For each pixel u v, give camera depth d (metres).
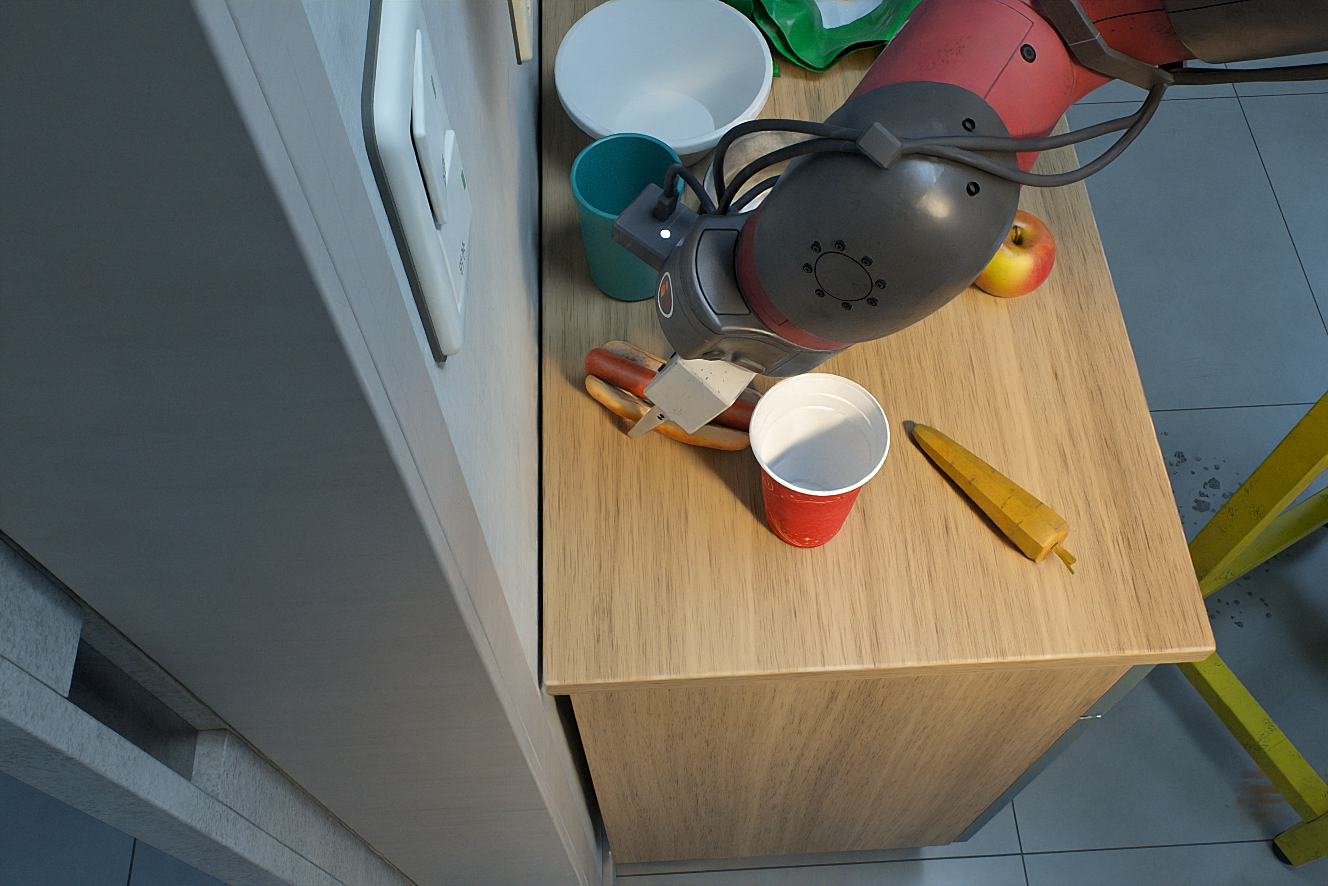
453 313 0.414
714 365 0.648
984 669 0.746
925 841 1.299
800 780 1.022
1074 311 0.857
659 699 0.800
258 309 0.274
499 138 0.677
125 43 0.206
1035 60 0.518
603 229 0.790
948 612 0.749
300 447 0.331
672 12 0.924
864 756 0.961
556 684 0.730
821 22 0.979
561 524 0.780
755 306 0.575
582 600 0.755
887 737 0.914
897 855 1.447
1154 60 0.536
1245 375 1.769
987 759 0.991
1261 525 1.207
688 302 0.577
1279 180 1.947
